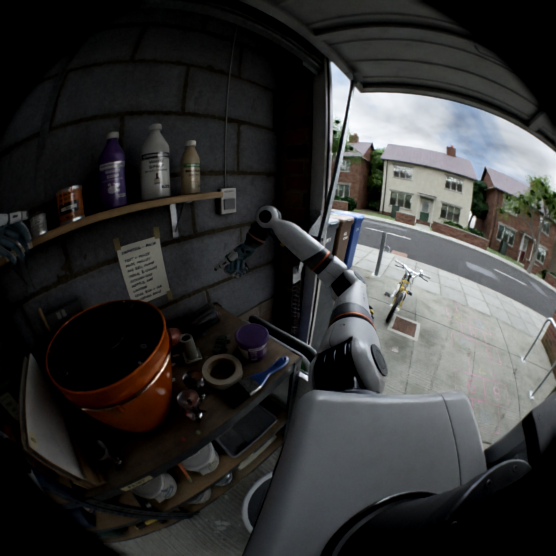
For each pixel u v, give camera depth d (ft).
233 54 1.302
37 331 0.826
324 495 0.214
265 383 1.595
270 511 0.191
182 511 1.283
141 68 0.738
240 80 1.630
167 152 1.262
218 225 2.376
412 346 5.640
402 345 5.740
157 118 1.245
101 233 1.306
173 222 1.883
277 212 1.755
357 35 0.861
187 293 2.328
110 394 0.595
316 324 4.762
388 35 0.646
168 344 1.095
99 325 0.955
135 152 1.265
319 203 2.695
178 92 1.227
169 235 1.911
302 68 1.732
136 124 1.119
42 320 0.886
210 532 1.142
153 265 1.858
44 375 0.633
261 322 2.867
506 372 3.316
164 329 1.049
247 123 2.060
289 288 3.543
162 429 1.057
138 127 1.153
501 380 3.159
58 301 1.046
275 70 1.866
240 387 1.489
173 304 2.206
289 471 0.276
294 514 0.178
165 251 1.933
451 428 0.278
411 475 0.207
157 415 0.944
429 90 1.494
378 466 0.255
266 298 3.663
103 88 0.598
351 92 2.035
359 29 0.682
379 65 1.447
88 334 0.848
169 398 1.102
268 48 1.523
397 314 7.376
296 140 2.403
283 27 1.349
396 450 0.280
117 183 1.045
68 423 0.596
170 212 1.815
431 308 7.680
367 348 0.739
